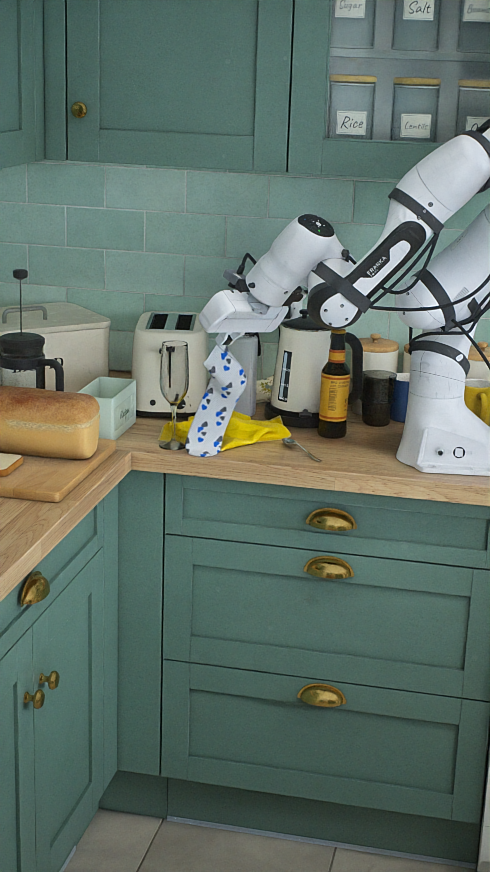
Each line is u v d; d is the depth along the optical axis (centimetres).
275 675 274.8
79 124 276.9
